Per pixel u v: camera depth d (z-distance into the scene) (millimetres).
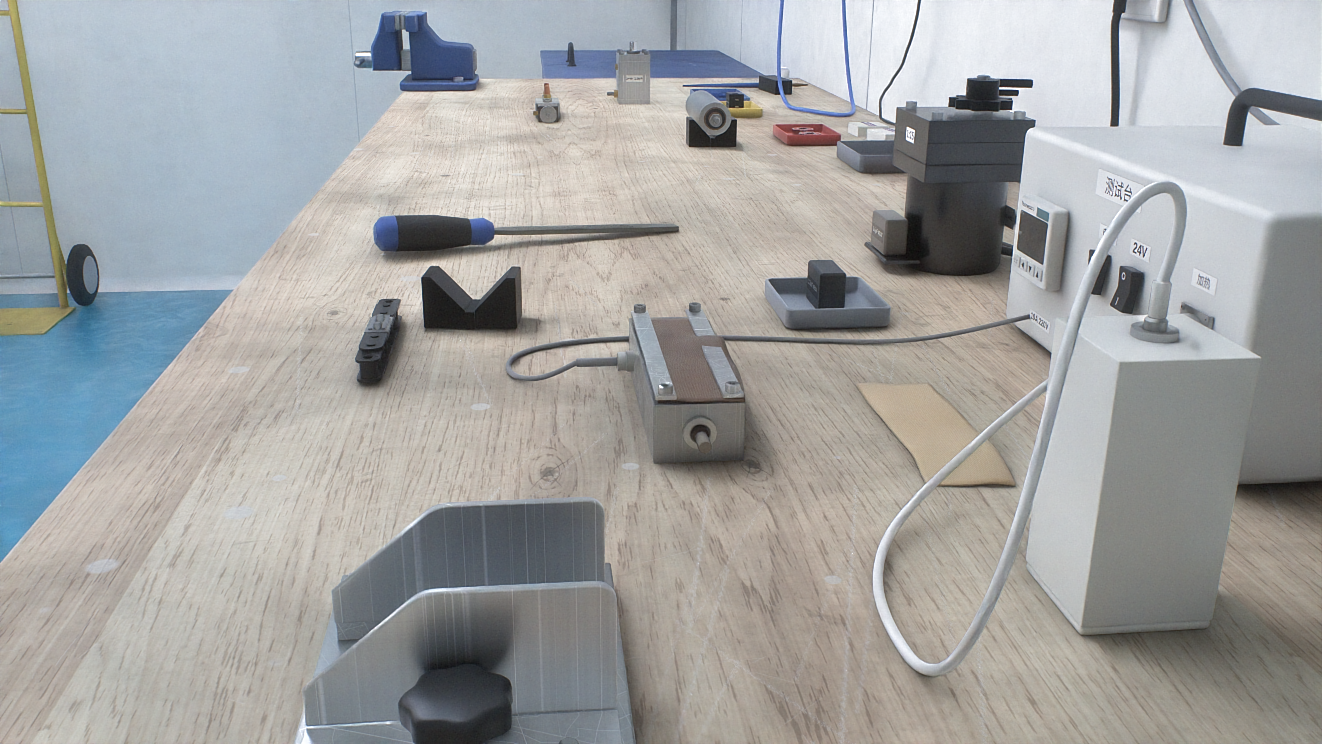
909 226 908
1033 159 721
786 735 369
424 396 645
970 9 1404
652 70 2485
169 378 669
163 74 3831
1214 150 648
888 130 1522
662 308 807
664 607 440
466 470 554
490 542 386
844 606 442
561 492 532
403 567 385
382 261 922
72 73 3800
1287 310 506
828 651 413
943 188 876
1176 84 962
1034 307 726
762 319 785
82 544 483
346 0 3817
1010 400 647
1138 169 600
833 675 400
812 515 513
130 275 4034
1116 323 428
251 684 392
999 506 523
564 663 340
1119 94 1028
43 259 3985
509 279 747
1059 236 676
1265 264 499
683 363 603
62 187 3914
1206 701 387
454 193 1180
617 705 363
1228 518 413
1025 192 734
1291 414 523
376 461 563
